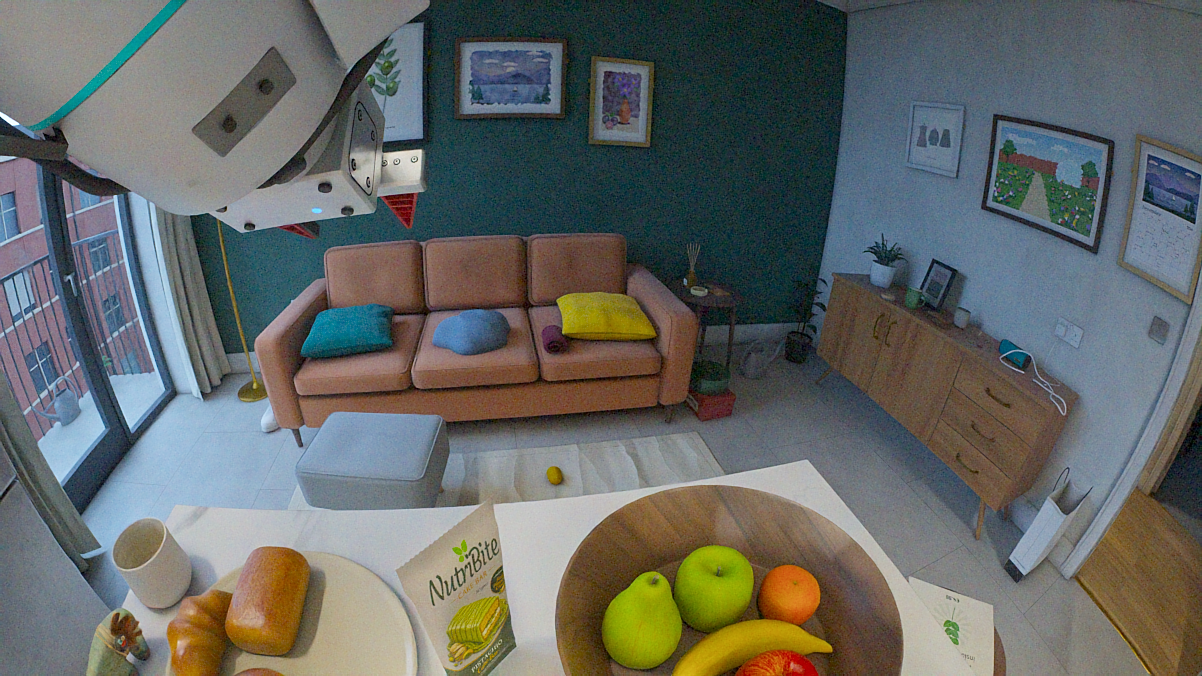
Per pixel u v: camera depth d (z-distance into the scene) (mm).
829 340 2440
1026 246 1378
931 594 602
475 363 1849
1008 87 1245
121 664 198
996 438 1319
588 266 2388
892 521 1582
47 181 945
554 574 425
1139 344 813
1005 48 1173
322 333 1771
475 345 1879
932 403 1687
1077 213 1054
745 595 333
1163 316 682
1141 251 755
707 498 440
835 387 2616
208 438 1864
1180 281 575
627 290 2490
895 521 1579
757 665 266
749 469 1934
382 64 1929
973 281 1734
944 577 1272
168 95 62
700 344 2944
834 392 2560
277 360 1638
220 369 2395
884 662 256
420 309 2299
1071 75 871
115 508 1287
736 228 2765
